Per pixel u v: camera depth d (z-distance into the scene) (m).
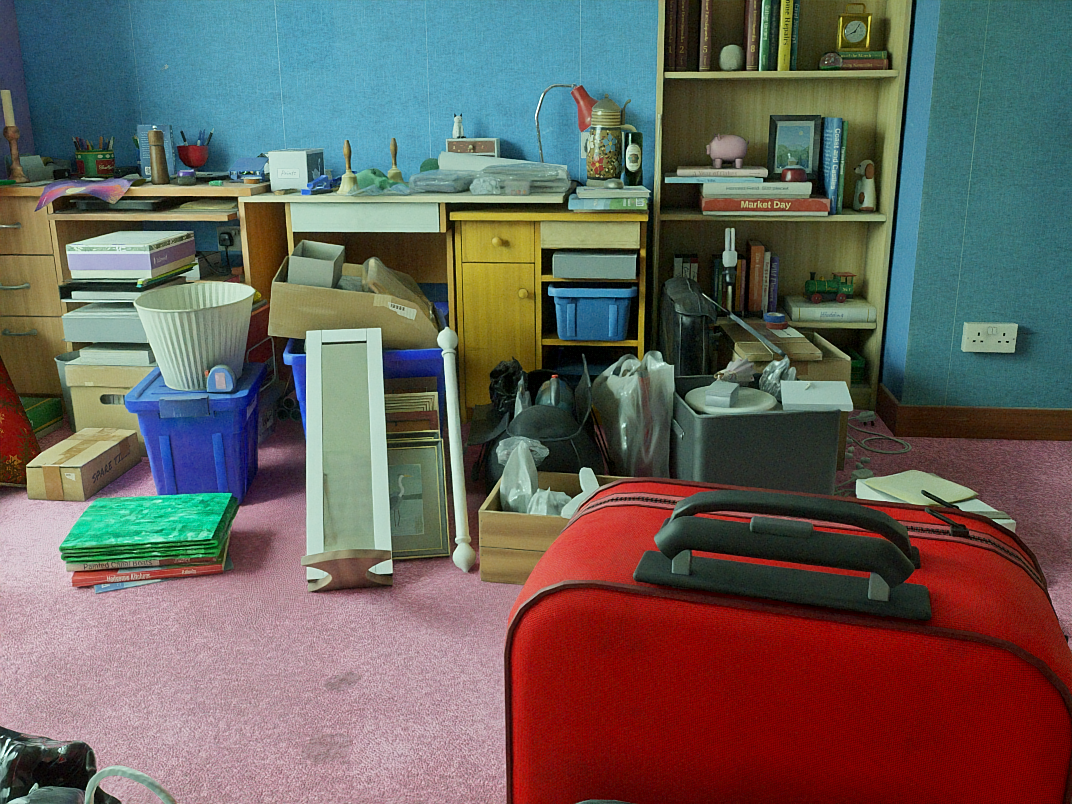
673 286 2.946
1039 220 2.850
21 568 2.212
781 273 3.469
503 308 3.068
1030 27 2.713
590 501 0.946
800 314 3.261
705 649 0.729
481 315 3.081
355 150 3.526
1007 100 2.770
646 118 3.395
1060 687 0.661
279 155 3.063
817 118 3.249
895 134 3.060
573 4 3.317
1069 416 2.983
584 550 0.791
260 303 3.041
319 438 2.256
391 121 3.485
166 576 2.141
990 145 2.808
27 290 3.180
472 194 2.967
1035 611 0.712
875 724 0.704
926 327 2.967
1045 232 2.858
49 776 1.281
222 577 2.162
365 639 1.907
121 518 2.210
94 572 2.125
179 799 1.464
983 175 2.832
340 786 1.490
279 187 3.090
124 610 2.021
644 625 0.740
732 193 3.169
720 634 0.722
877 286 3.239
